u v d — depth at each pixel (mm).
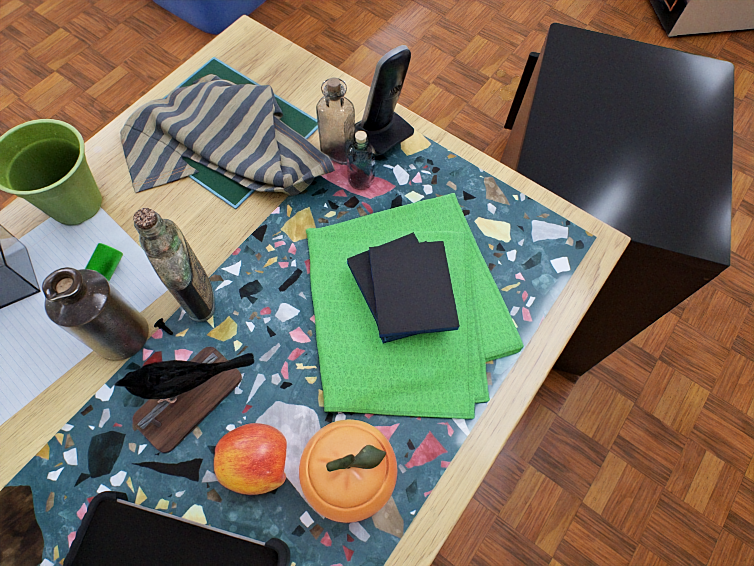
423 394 672
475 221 789
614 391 1466
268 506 621
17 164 720
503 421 670
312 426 660
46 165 755
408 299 675
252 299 728
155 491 624
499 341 704
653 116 1001
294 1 2077
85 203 742
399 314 666
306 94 886
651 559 1296
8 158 708
